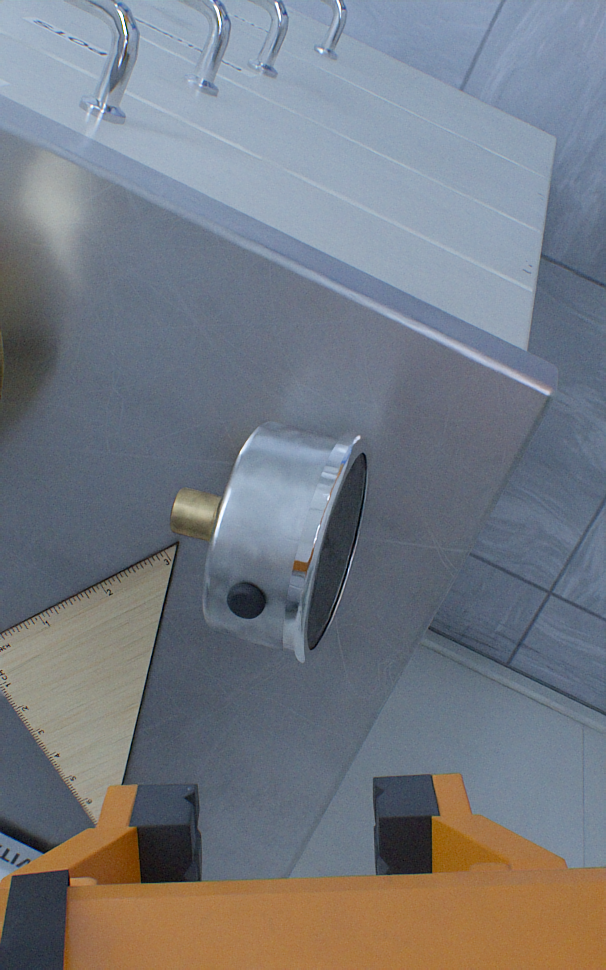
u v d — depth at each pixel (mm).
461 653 1430
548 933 164
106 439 430
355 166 638
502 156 895
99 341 419
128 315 414
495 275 559
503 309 512
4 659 461
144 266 408
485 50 1239
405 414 410
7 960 152
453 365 402
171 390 420
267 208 492
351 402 411
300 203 522
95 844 205
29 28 595
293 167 575
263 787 465
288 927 167
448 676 1392
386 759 1210
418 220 590
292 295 403
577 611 1414
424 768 1223
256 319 408
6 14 600
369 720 449
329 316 403
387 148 723
